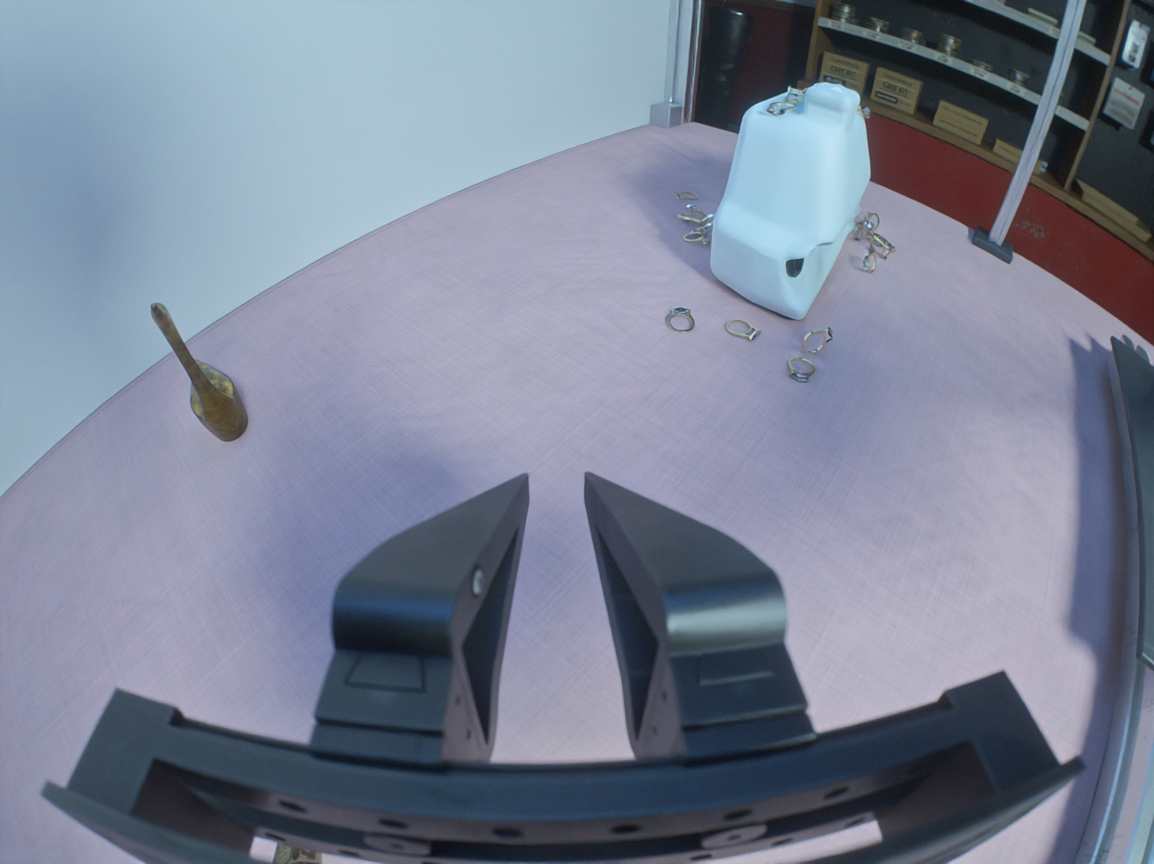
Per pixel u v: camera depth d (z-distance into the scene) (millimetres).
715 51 1311
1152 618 151
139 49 206
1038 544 239
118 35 186
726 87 1392
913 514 260
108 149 232
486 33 433
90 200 241
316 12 296
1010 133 1185
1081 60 817
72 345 279
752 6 1543
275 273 418
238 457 288
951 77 1216
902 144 1315
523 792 52
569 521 262
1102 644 188
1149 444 232
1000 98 1133
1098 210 953
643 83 661
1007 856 128
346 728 57
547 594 236
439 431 302
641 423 306
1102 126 898
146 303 324
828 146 282
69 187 220
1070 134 1012
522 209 500
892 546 247
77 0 142
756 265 343
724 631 70
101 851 120
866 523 257
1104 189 1019
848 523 258
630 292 396
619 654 106
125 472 278
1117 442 293
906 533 252
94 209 247
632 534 94
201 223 332
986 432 301
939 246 493
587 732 193
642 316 375
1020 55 976
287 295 410
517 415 310
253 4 252
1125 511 247
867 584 233
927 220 542
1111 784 125
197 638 208
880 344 361
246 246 379
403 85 407
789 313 361
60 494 261
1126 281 973
